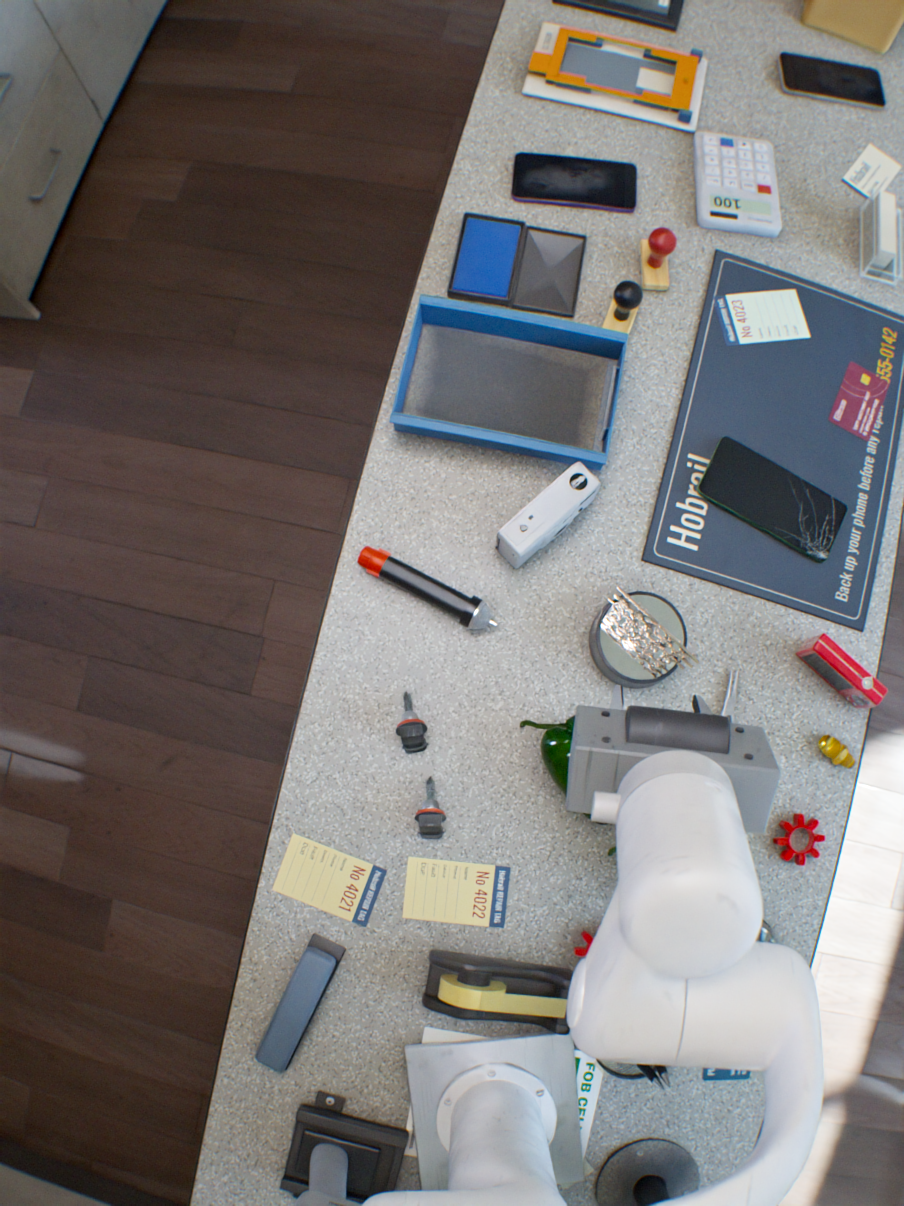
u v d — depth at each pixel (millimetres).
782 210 929
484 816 905
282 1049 858
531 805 904
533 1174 648
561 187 928
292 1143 883
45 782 1853
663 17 931
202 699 1850
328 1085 896
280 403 1878
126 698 1856
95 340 1902
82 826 1845
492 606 916
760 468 901
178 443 1881
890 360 913
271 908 907
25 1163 1747
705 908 416
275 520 1866
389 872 905
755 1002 446
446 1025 896
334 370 1878
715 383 917
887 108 933
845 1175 1754
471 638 915
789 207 929
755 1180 378
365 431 1868
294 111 1919
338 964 897
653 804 481
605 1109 886
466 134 945
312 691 917
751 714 902
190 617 1860
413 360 926
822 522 898
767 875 893
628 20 949
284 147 1914
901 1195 1745
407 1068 882
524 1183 630
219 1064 901
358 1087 895
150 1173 1802
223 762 1842
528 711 909
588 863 900
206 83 1933
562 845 901
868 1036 1769
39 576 1876
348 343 1880
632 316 910
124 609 1866
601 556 915
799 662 903
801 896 891
